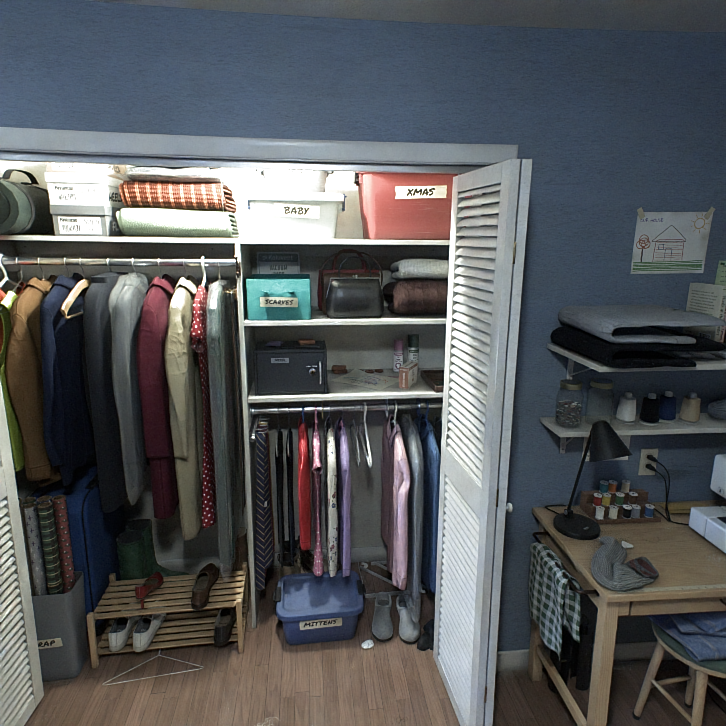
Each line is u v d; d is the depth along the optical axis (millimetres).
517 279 1486
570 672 2196
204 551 2853
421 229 2214
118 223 2106
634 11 1598
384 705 2078
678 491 2160
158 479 2130
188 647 2361
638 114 1802
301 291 2162
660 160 1846
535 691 2152
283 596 2418
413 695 2123
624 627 2282
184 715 2038
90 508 2291
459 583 1929
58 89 1593
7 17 1541
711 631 1733
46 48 1567
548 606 1850
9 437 2039
